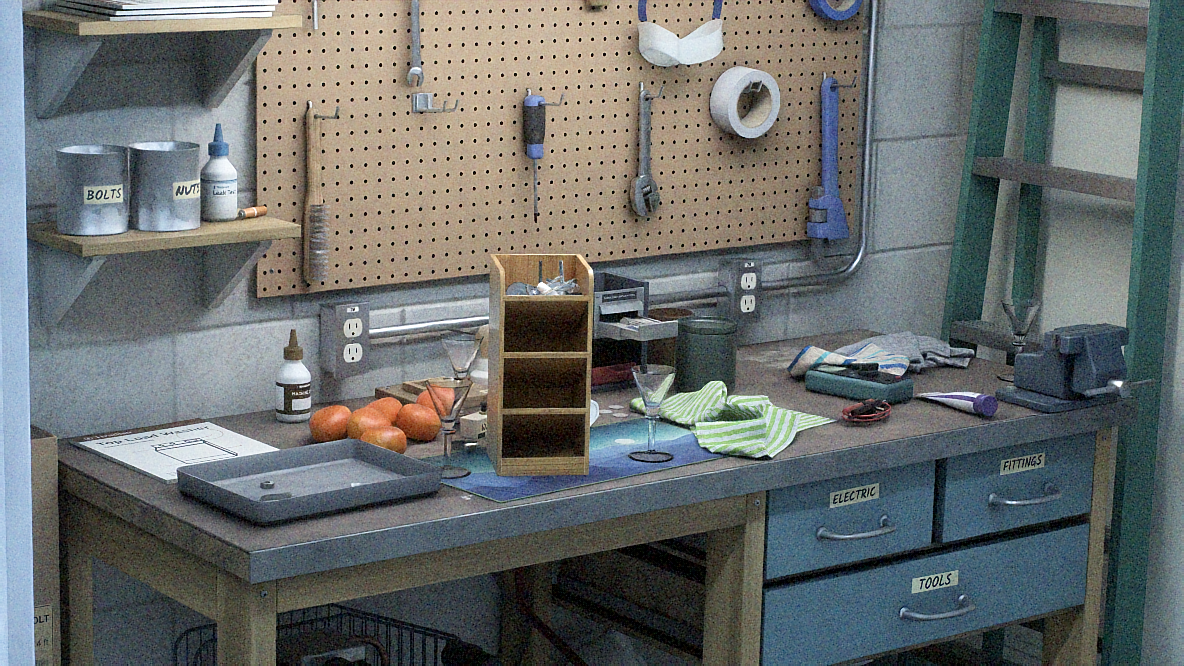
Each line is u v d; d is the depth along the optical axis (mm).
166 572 3463
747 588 3805
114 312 3792
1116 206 4577
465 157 4095
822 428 3951
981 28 4771
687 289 4451
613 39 4232
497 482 3582
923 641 4052
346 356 3987
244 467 3557
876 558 3987
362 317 3994
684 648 4007
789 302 4601
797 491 3829
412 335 4120
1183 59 4327
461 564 3478
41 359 3734
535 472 3623
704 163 4396
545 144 4186
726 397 3998
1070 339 4054
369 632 4172
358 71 3947
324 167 3940
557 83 4179
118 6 3500
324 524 3362
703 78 4361
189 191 3644
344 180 3966
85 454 3684
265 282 3913
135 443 3730
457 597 4268
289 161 3901
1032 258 4690
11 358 519
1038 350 4519
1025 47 4711
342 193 3968
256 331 3944
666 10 4288
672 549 3988
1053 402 4101
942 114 4749
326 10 3894
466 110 4080
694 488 3662
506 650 4313
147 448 3703
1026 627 4859
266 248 3742
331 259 3977
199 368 3895
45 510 3627
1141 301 4342
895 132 4685
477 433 3825
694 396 4022
